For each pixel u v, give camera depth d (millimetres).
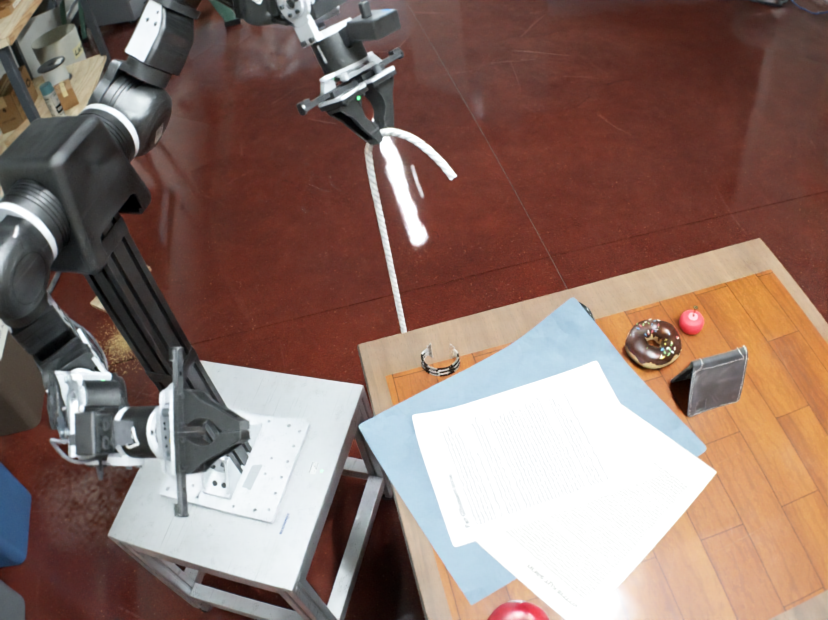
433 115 2883
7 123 2937
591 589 789
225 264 2395
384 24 691
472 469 925
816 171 2374
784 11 3356
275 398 1383
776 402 927
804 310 1035
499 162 2604
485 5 3627
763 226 2205
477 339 1083
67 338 835
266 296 2259
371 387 1045
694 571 783
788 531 793
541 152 2615
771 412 918
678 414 940
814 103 2693
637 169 2482
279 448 1288
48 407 753
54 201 710
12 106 2885
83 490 1816
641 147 2573
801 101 2709
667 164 2485
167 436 656
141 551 1217
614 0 3538
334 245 2388
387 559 1599
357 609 1520
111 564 1650
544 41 3253
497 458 932
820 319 1018
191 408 650
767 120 2627
